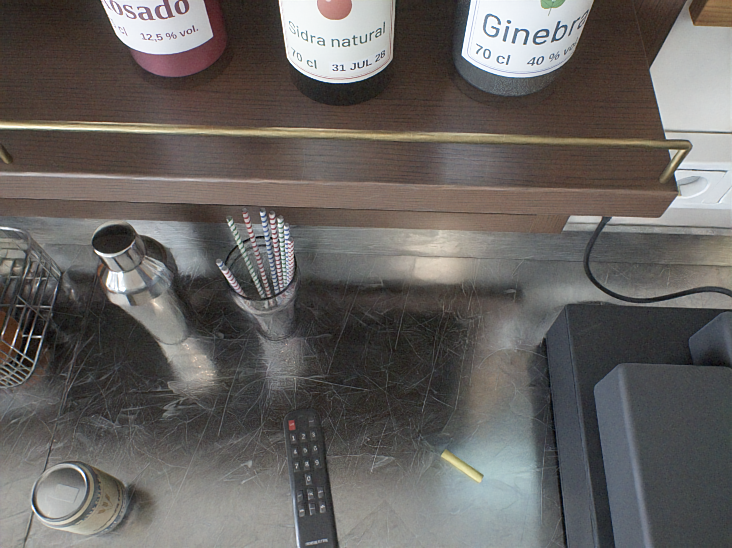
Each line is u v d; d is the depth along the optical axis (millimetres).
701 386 591
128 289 653
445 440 750
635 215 408
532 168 394
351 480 728
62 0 466
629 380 594
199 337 811
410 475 731
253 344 807
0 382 782
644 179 390
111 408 767
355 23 355
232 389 779
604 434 631
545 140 357
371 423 759
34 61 437
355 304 834
